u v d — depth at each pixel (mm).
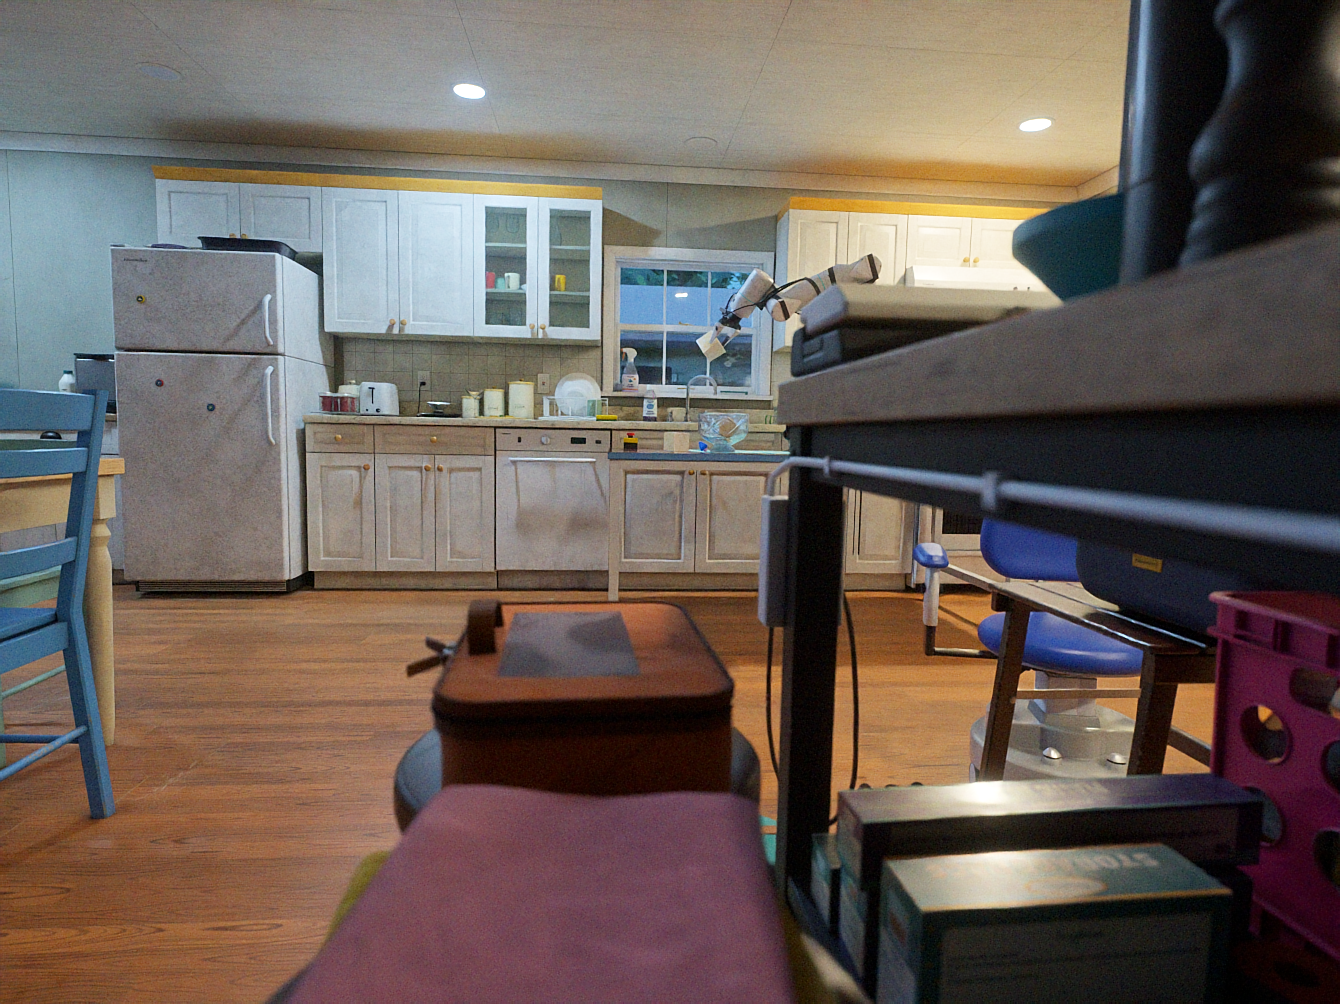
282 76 3383
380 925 271
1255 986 475
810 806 673
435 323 4133
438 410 4060
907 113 3635
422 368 4438
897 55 3088
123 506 3626
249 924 1290
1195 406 207
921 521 4115
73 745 1991
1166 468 236
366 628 3215
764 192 4527
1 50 3197
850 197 4574
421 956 258
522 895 295
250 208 3996
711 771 440
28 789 1748
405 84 3437
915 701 2456
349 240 4055
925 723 2267
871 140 3973
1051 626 1762
